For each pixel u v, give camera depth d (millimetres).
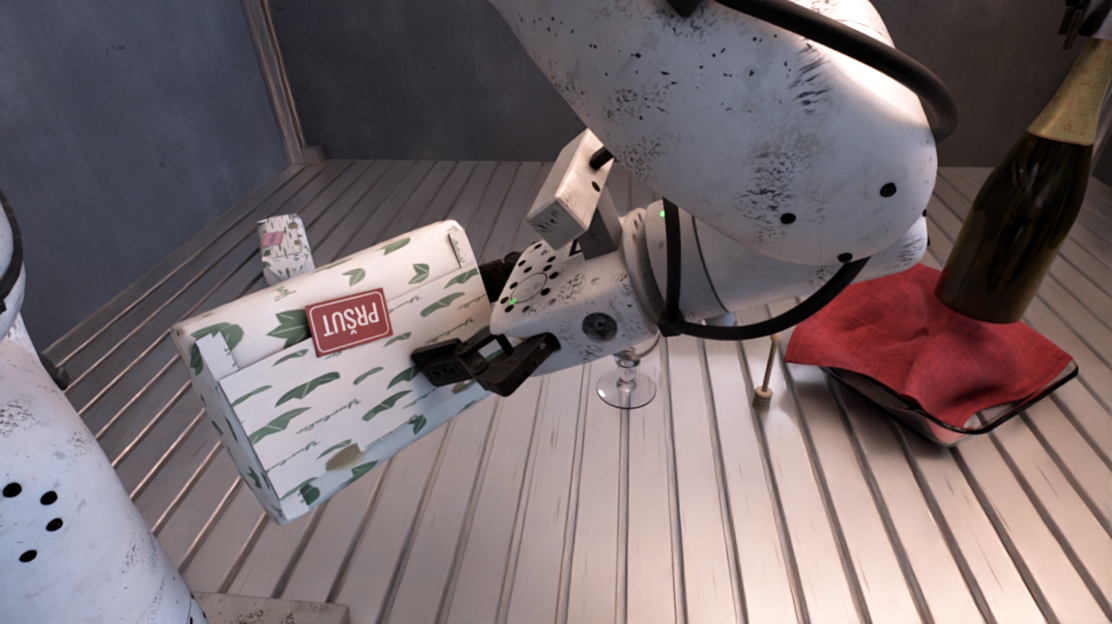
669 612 518
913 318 728
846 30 174
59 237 871
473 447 682
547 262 392
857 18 246
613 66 198
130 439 705
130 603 345
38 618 305
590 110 217
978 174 1297
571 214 309
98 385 788
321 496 375
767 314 904
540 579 547
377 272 391
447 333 422
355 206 1260
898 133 200
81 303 911
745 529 585
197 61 1137
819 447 669
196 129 1141
